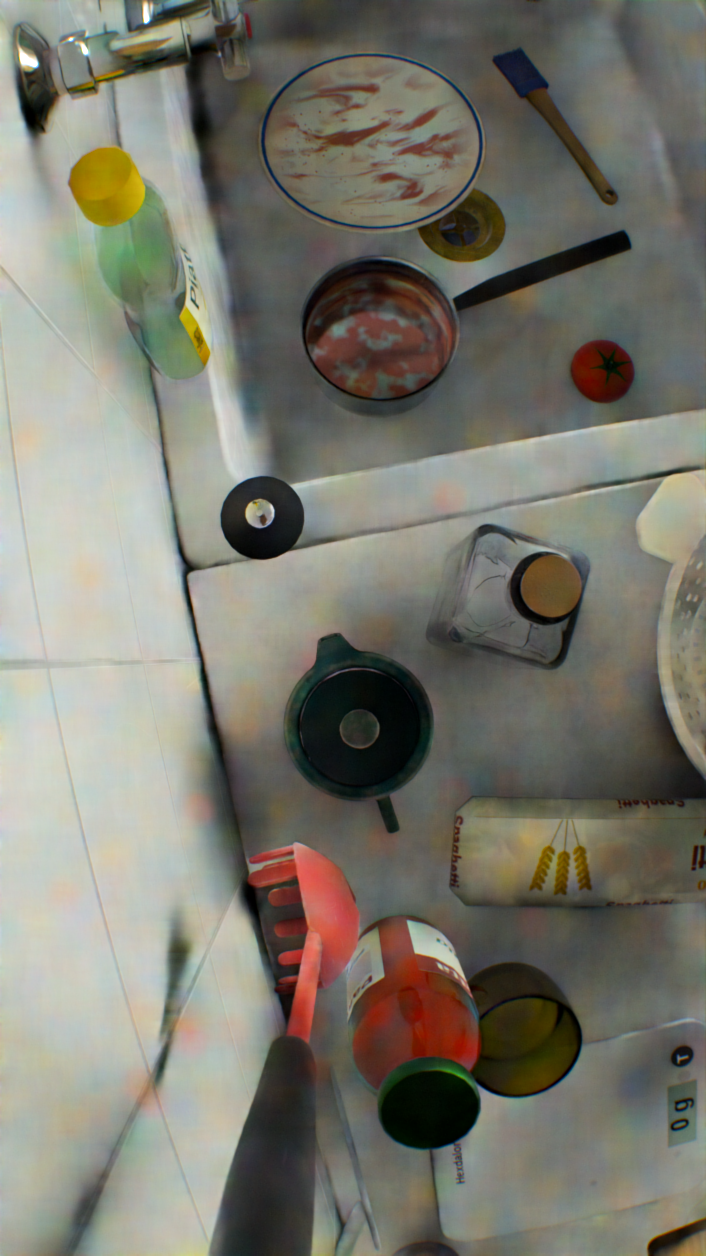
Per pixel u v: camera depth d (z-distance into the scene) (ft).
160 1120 0.893
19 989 0.653
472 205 2.716
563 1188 1.849
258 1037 1.620
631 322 2.654
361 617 2.002
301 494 2.019
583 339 2.649
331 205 2.589
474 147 2.574
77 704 1.026
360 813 1.972
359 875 1.963
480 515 2.021
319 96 2.621
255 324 2.636
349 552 2.011
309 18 2.568
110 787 1.084
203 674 2.037
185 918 1.303
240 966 1.639
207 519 2.014
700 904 1.962
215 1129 1.108
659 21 2.387
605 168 2.691
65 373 1.260
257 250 2.655
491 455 2.029
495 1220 1.842
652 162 2.683
